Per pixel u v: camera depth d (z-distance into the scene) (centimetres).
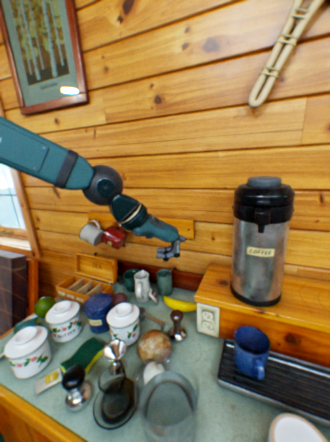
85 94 79.6
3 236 153.4
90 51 76.1
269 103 58.9
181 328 66.1
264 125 60.9
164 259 48.8
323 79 52.9
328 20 49.5
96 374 55.3
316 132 56.6
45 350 57.5
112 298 77.3
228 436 41.8
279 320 53.9
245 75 59.2
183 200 78.5
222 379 50.5
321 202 60.9
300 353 55.1
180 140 72.2
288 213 49.2
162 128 73.5
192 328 68.5
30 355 53.8
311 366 52.1
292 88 55.9
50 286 134.1
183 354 59.6
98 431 43.6
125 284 87.4
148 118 74.9
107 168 35.7
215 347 61.3
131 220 39.0
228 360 54.8
